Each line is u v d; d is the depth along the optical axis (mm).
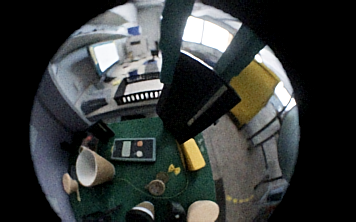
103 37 232
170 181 228
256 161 861
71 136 282
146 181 227
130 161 248
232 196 674
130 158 233
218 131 1177
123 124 328
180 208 131
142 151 244
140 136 301
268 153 875
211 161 959
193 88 63
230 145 1055
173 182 226
